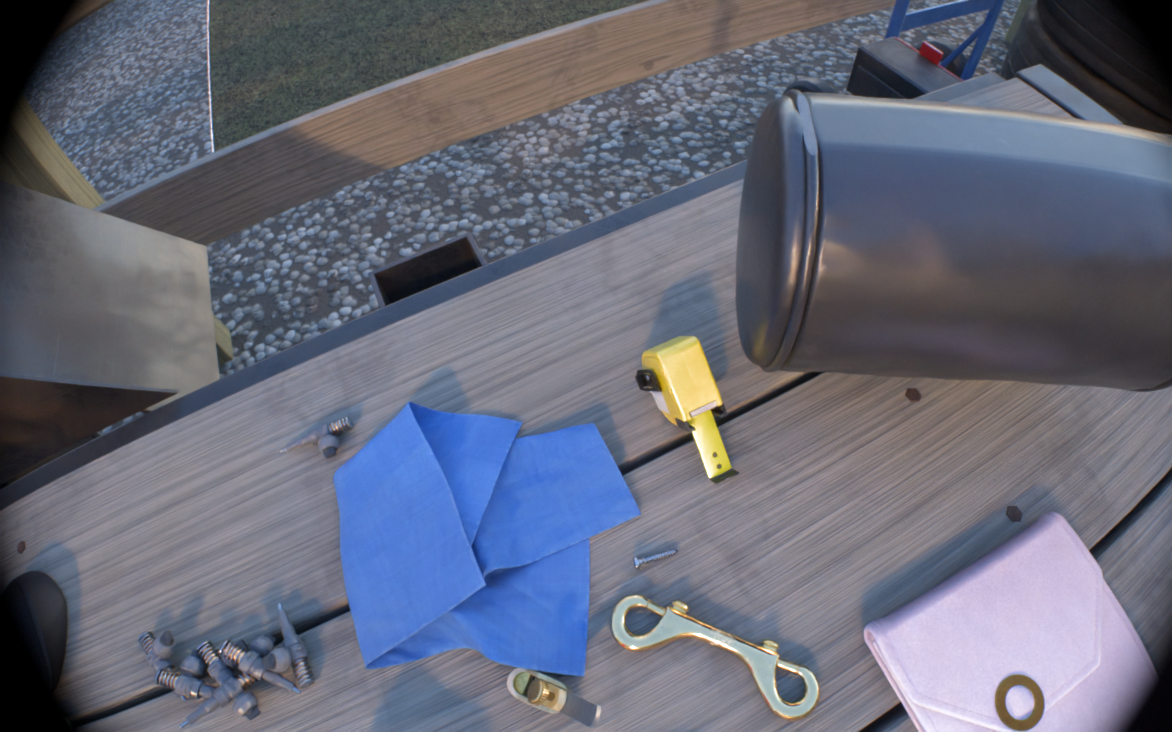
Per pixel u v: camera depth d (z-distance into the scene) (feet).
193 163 2.514
